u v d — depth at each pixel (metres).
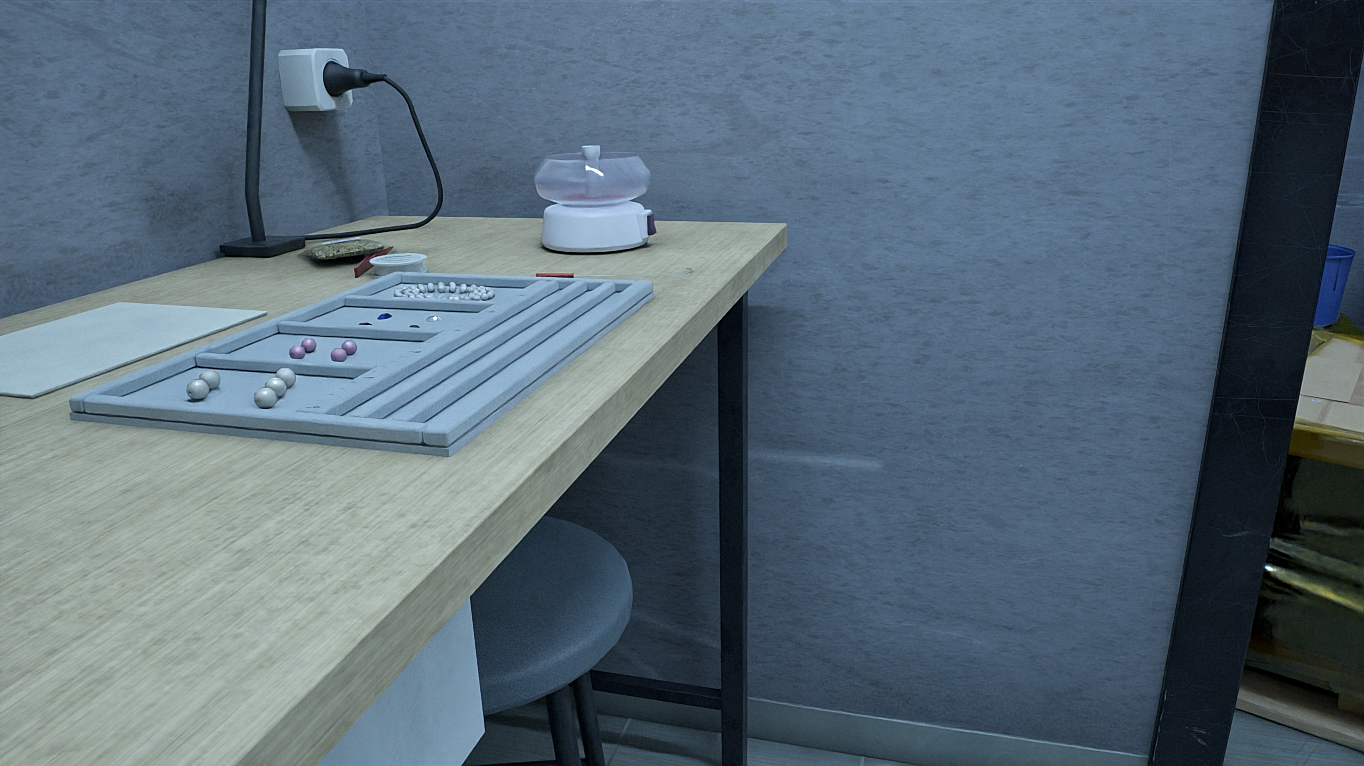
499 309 0.659
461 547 0.362
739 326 1.062
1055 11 0.974
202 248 0.944
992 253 1.068
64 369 0.580
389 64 1.193
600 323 0.626
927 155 1.054
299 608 0.317
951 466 1.161
